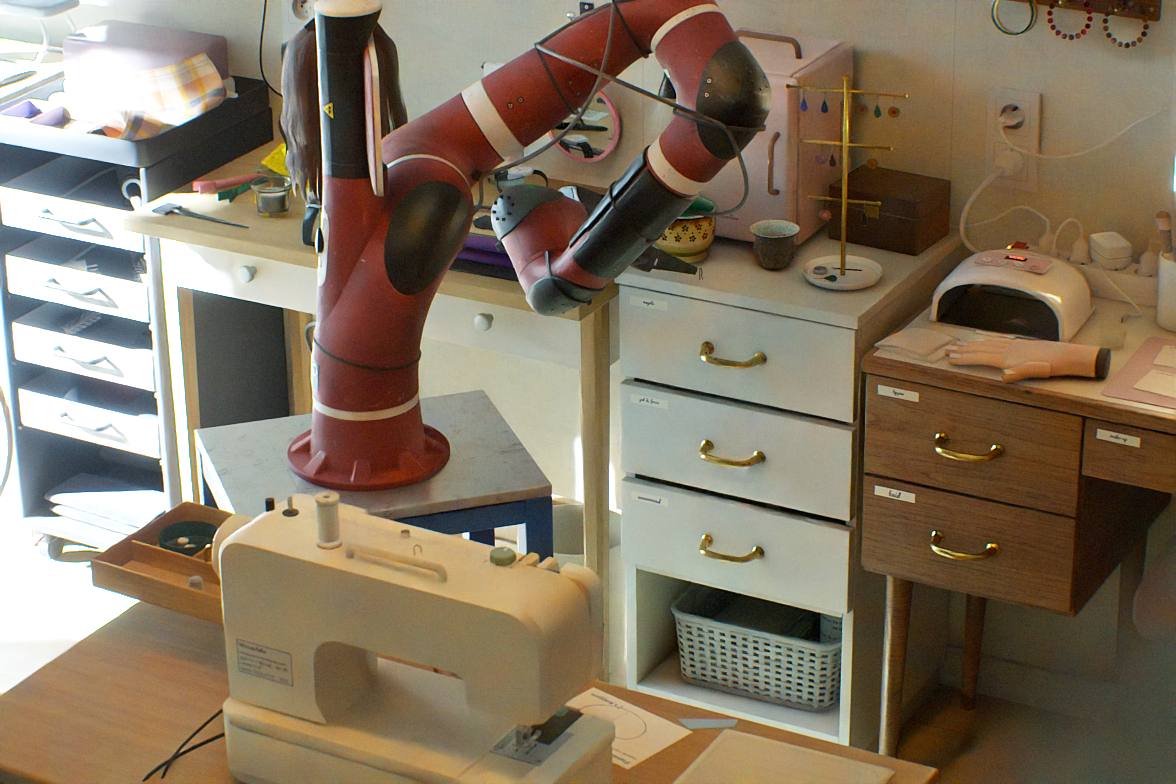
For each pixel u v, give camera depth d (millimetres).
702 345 4217
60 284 4887
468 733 2969
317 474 3664
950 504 4058
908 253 4283
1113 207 4269
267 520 2990
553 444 4954
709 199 4311
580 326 4333
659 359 4269
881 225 4292
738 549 4320
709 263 4267
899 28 4342
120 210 4760
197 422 4825
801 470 4213
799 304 4114
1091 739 165
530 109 3721
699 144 3670
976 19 4272
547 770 2899
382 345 3594
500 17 4696
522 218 3929
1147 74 4165
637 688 4536
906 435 4054
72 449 5215
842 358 4110
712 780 3042
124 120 4757
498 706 2855
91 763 3100
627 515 4401
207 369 4950
